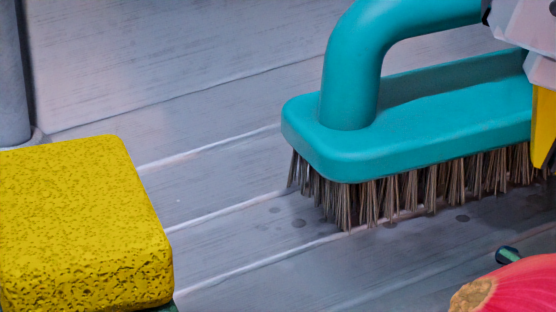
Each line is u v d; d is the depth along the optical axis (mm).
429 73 637
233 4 705
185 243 597
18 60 638
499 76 632
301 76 730
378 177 581
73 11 656
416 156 584
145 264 519
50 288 511
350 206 606
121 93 690
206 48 707
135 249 518
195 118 690
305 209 619
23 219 535
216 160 661
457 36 771
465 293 444
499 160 629
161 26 686
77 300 517
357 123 588
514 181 626
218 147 668
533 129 507
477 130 592
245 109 698
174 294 559
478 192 621
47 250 515
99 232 526
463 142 591
